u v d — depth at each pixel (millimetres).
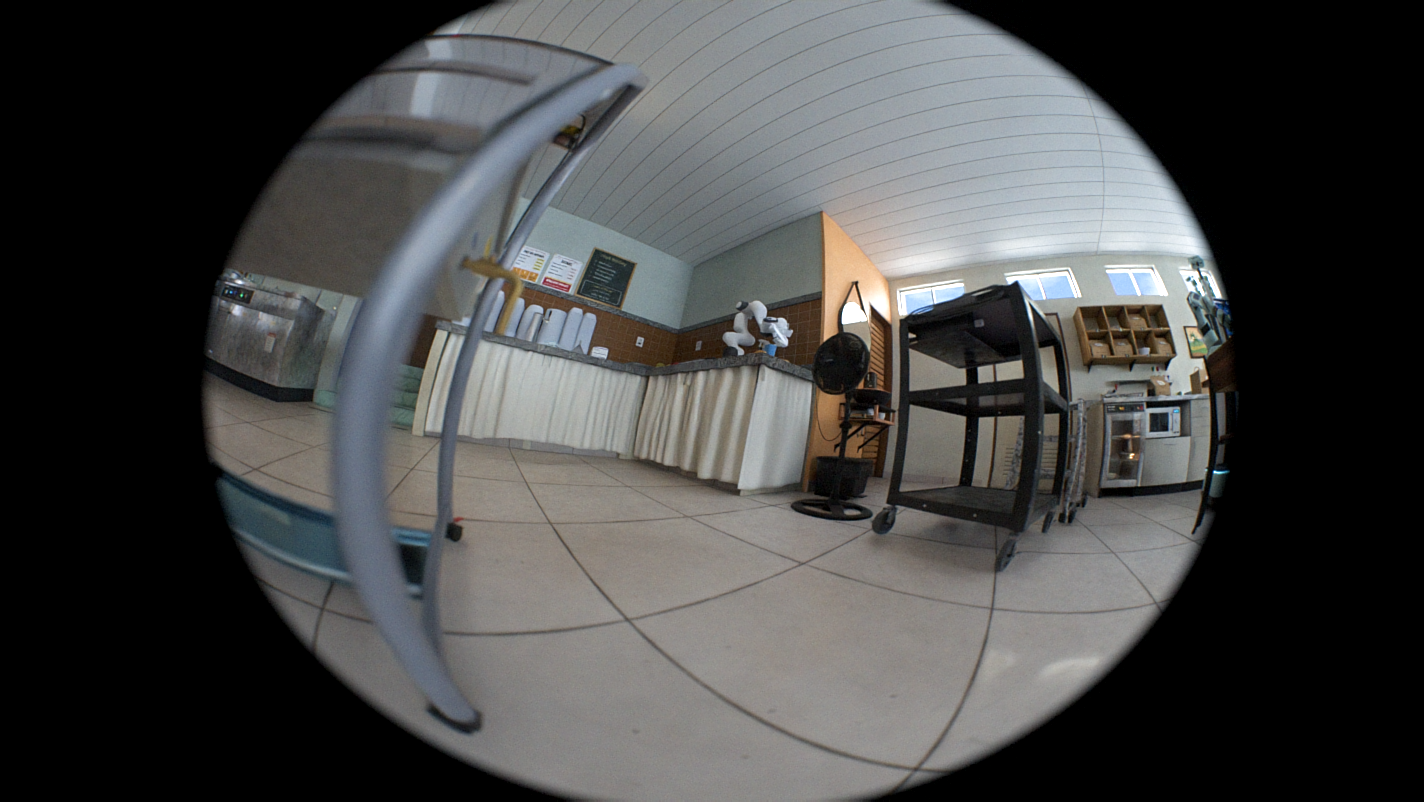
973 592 417
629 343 3166
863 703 157
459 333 1622
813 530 1034
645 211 2629
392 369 97
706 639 344
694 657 290
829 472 1738
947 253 2464
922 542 843
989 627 257
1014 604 302
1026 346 623
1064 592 246
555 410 2166
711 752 84
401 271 89
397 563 83
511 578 405
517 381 1948
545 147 1575
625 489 1405
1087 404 1463
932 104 801
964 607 363
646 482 1663
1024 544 632
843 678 225
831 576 619
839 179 1873
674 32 523
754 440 1648
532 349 1990
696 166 1943
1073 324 1636
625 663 251
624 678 215
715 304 3179
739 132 1514
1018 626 218
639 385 2636
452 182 95
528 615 308
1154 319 764
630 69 154
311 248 112
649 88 1064
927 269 2876
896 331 3202
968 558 631
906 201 1917
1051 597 257
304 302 652
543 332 2399
